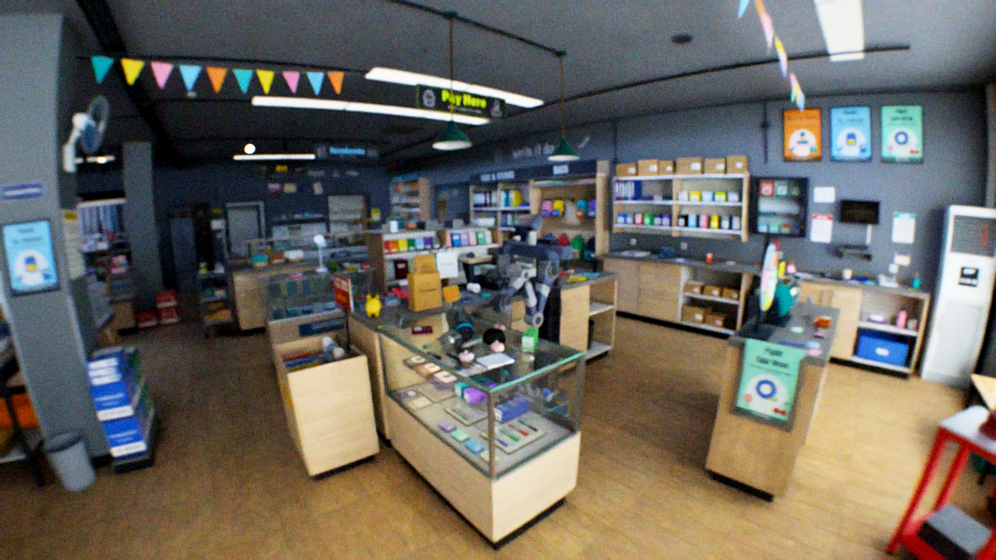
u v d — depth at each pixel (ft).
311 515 5.806
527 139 22.792
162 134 14.853
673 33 8.471
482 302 8.938
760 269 12.872
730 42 8.480
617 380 11.146
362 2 7.045
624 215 17.808
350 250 19.822
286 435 8.249
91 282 11.063
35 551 3.455
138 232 15.946
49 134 4.796
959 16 4.230
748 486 5.842
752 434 5.667
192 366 11.892
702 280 15.707
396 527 5.703
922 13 4.699
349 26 8.096
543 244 7.951
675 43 9.066
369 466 7.330
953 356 7.734
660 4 7.099
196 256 36.172
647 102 15.239
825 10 5.836
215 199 26.319
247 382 10.951
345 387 6.884
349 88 12.867
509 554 5.167
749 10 6.682
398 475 7.088
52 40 4.404
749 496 5.777
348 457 7.062
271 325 11.327
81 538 4.077
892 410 7.413
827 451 6.522
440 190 39.813
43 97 4.563
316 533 5.406
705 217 14.728
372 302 7.758
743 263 14.171
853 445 6.498
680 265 14.981
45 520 4.122
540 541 5.406
